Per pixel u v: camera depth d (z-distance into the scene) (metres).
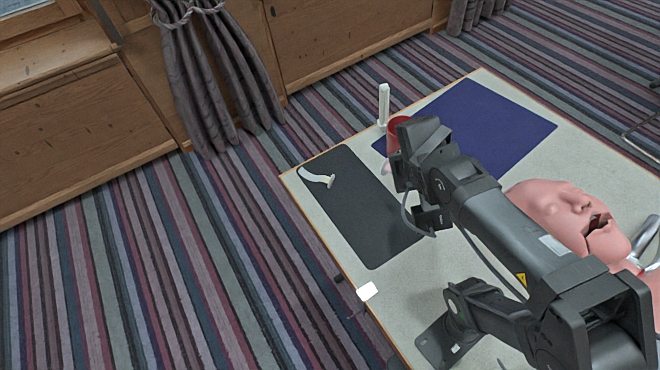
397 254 0.808
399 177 0.687
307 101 2.272
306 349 1.402
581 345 0.315
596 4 2.568
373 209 0.882
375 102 2.201
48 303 1.633
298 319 1.474
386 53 2.484
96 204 1.951
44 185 1.792
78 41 1.580
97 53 1.515
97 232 1.839
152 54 1.653
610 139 1.849
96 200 1.968
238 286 1.586
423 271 0.781
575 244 0.614
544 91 2.105
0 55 1.579
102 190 2.007
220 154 2.076
